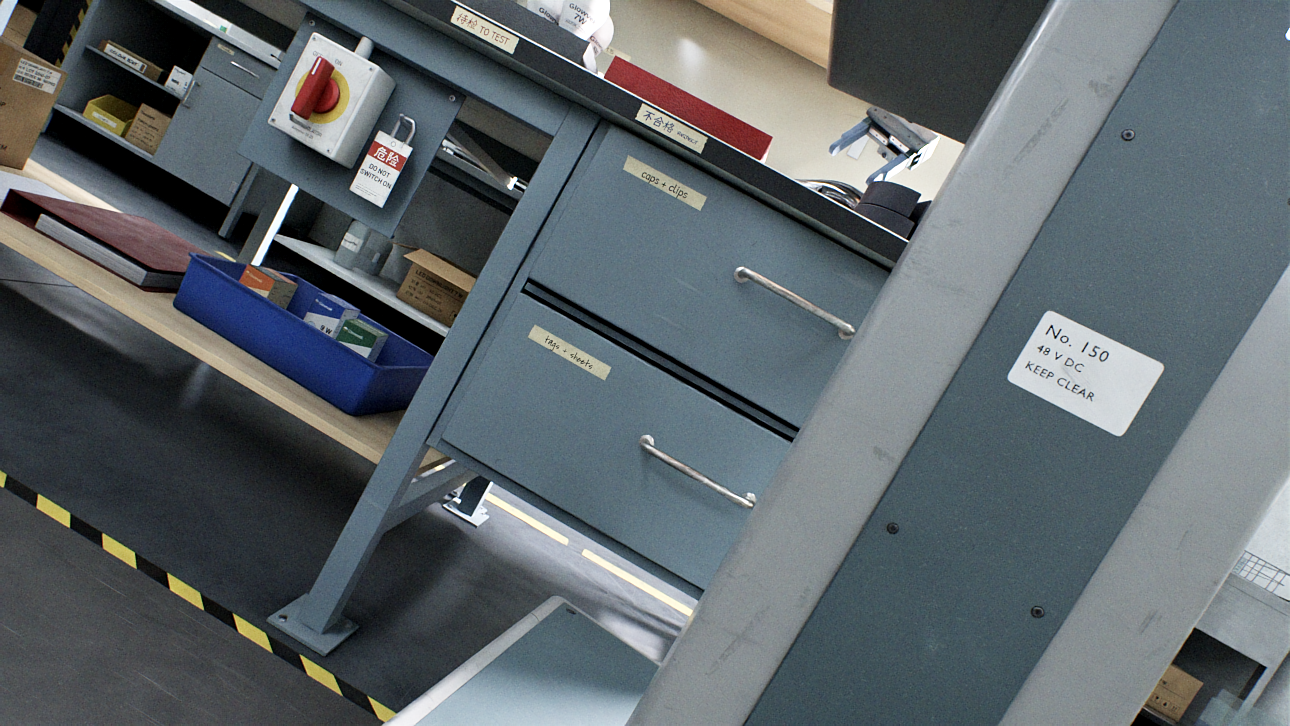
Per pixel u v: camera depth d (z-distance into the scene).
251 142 0.910
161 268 1.182
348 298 3.237
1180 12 0.261
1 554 0.739
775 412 0.816
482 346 0.861
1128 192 0.262
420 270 2.978
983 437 0.270
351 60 0.839
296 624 0.882
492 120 1.281
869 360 0.283
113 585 0.780
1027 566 0.263
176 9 2.928
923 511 0.273
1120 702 0.255
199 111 2.953
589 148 0.842
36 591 0.717
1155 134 0.261
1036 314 0.268
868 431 0.282
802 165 1.490
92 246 1.172
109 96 3.186
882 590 0.275
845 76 0.620
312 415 1.050
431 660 0.971
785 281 0.810
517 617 1.220
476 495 1.522
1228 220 0.254
